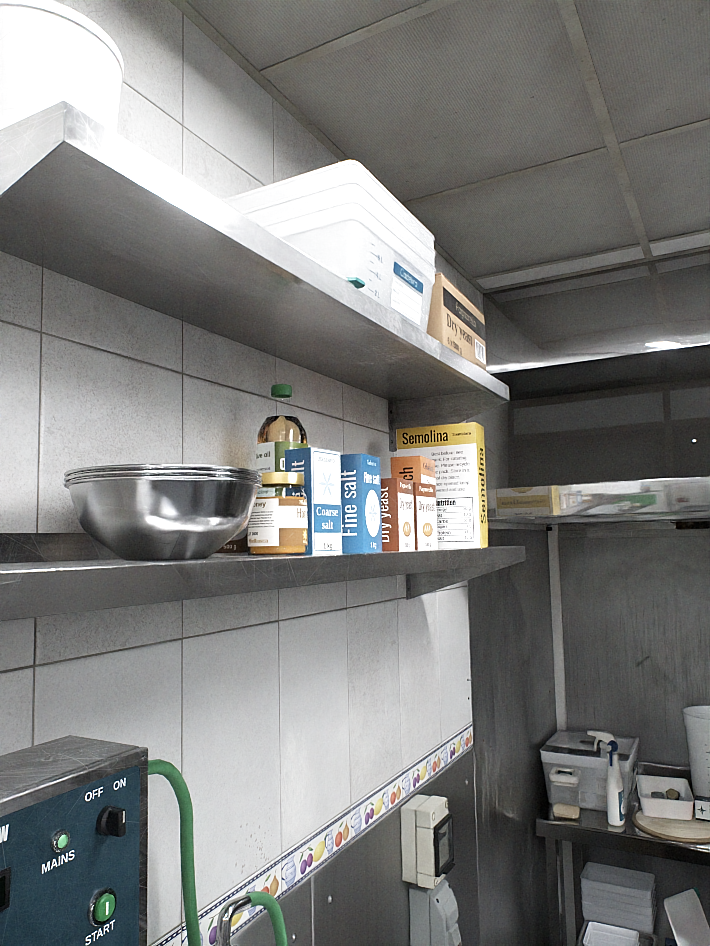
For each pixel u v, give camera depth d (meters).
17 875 0.661
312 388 1.447
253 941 1.170
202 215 0.700
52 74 0.652
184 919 1.034
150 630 1.011
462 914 1.981
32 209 0.736
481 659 2.257
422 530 1.315
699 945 2.608
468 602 2.185
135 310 1.025
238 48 1.250
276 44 1.242
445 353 1.282
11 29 0.642
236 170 1.264
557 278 2.374
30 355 0.866
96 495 0.739
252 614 1.223
